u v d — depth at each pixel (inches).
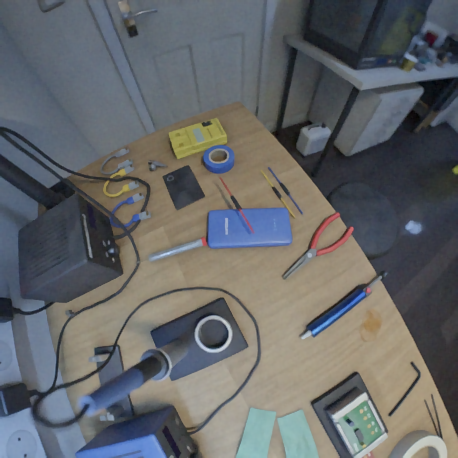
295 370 10.27
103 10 18.78
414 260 44.40
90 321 11.72
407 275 43.14
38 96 20.49
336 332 10.90
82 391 9.92
